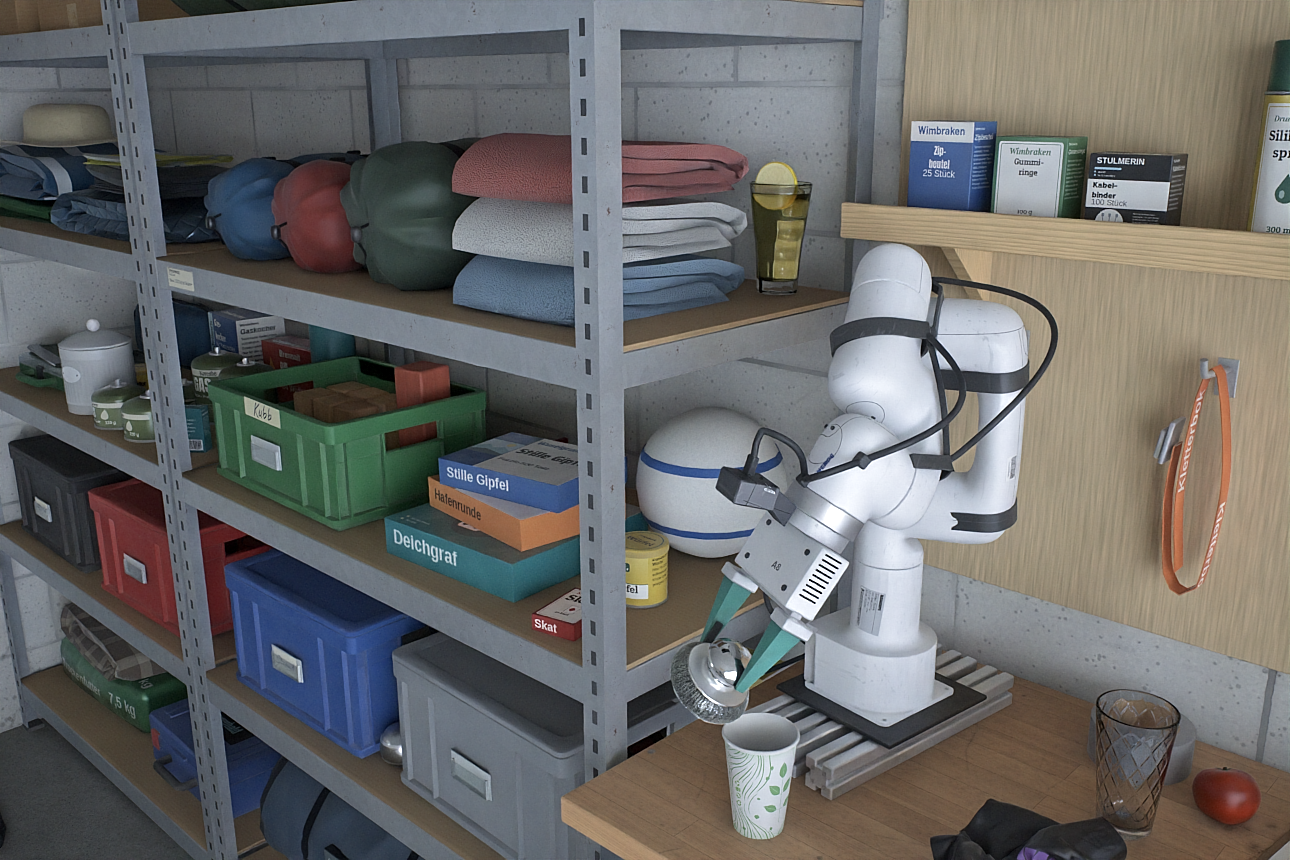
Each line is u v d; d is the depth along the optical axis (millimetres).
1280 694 1321
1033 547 1476
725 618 1140
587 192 1188
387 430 1797
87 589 2534
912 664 1340
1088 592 1436
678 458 1576
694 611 1503
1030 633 1526
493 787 1628
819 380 1680
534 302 1362
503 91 2025
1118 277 1332
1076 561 1439
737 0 1281
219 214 1862
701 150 1433
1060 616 1491
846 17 1429
